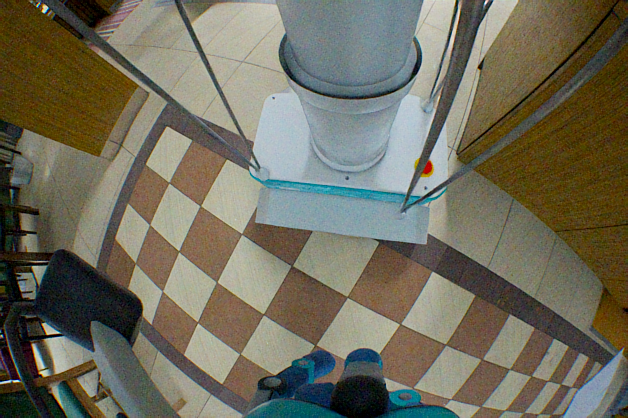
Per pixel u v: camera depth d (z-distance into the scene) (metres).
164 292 0.782
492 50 0.550
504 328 0.595
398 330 0.659
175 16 1.042
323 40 0.161
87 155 0.978
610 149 0.160
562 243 0.588
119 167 0.902
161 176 0.848
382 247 0.702
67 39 0.350
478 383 0.574
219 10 0.970
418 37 0.780
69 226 0.941
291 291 0.721
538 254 0.608
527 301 0.592
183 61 0.933
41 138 1.256
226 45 0.903
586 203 0.308
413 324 0.655
